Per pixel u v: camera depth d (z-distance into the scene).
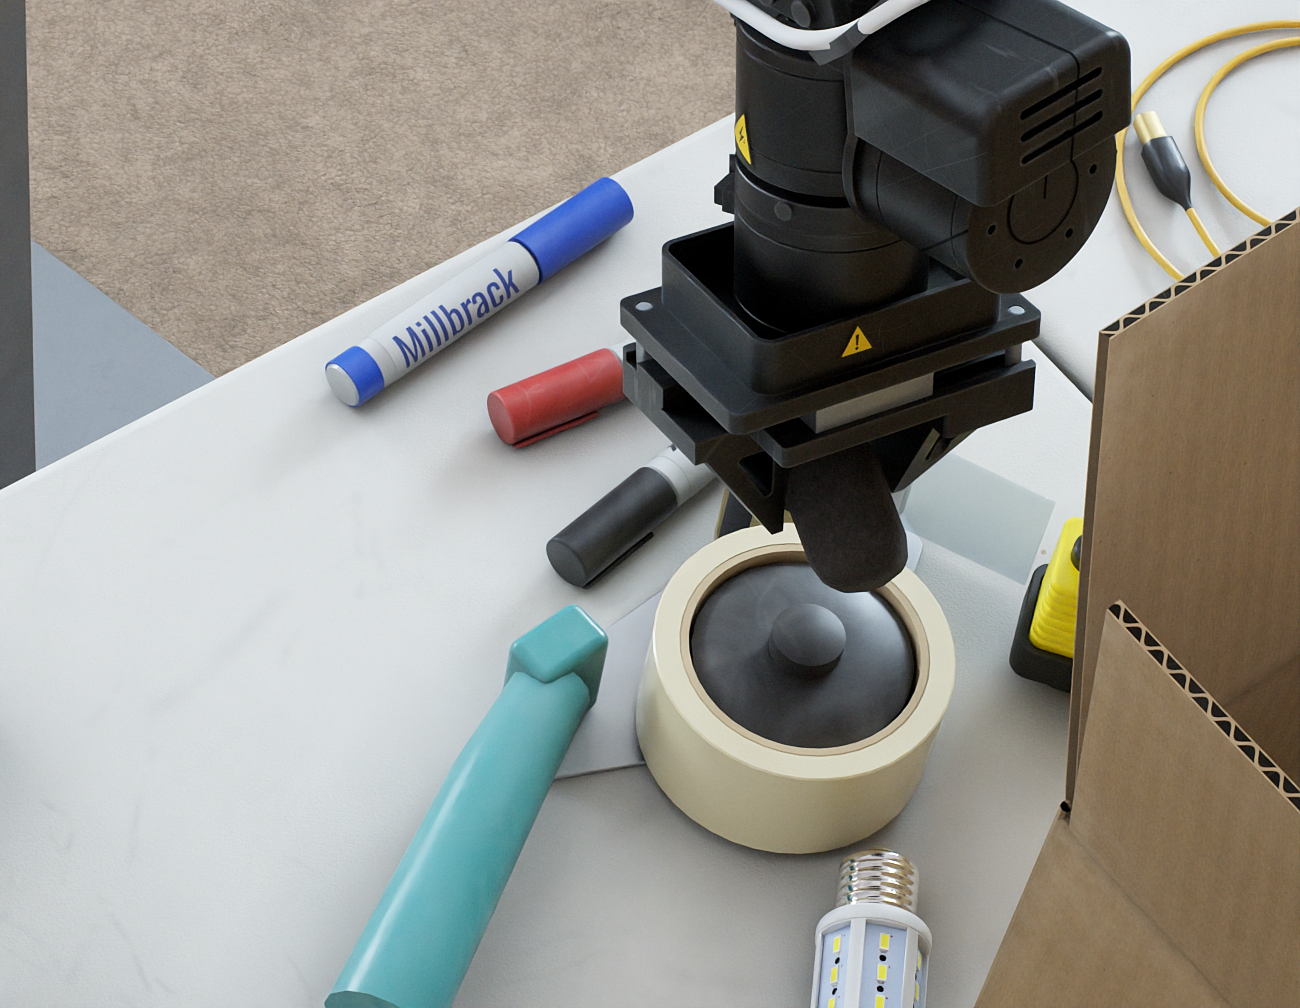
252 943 1.158
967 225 0.968
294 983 1.152
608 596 1.251
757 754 1.158
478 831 1.139
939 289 1.055
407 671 1.223
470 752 1.160
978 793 1.224
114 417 2.157
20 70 1.654
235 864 1.173
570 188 2.318
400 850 1.184
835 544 1.090
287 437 1.272
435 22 2.385
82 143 2.289
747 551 1.203
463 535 1.258
